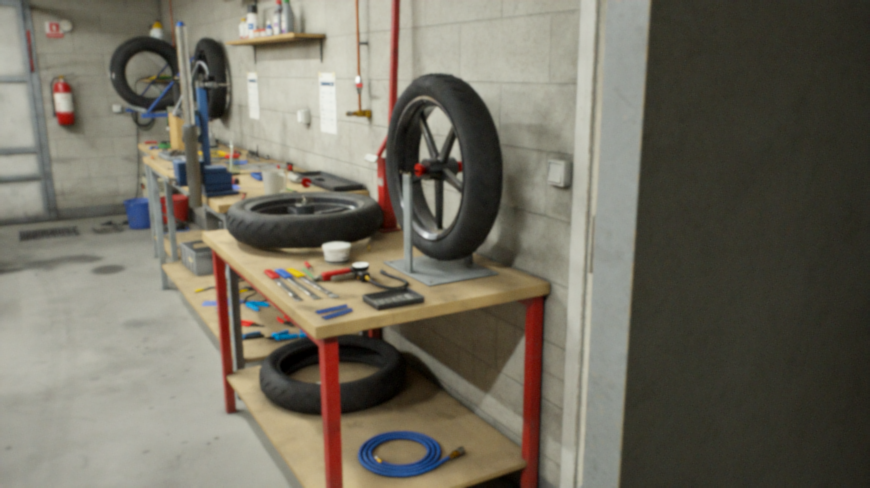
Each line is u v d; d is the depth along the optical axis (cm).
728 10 56.6
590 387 60.6
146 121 730.8
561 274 217.6
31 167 691.4
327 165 374.2
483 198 206.0
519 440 248.8
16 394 329.0
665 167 55.4
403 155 246.3
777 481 79.5
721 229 62.2
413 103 229.6
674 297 59.6
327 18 350.2
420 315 200.5
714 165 59.6
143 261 557.3
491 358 258.1
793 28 63.3
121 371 353.8
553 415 229.9
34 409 314.4
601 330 58.7
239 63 493.7
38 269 535.9
